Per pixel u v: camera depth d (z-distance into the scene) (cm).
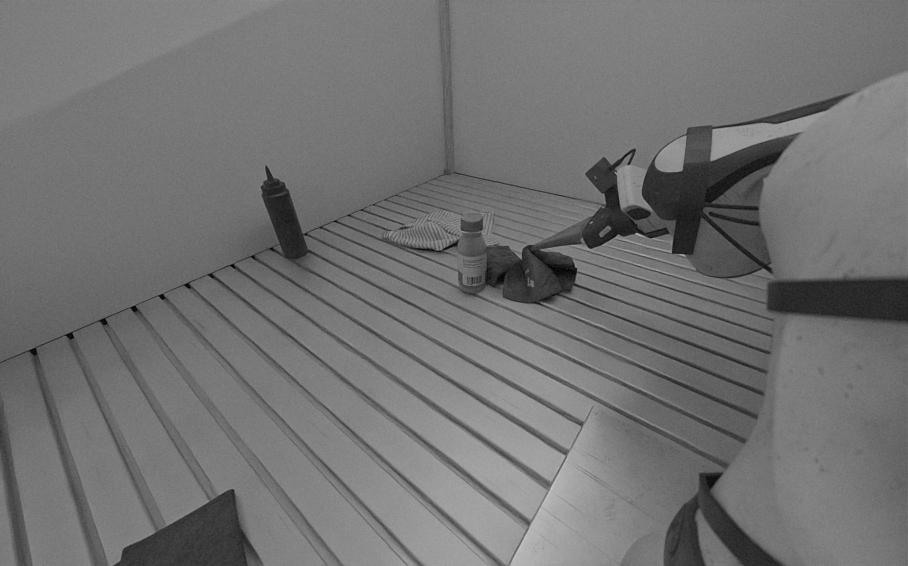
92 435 45.0
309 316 63.4
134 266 65.8
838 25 59.9
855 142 13.1
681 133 80.8
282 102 76.4
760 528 16.2
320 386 50.1
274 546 34.2
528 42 92.0
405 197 110.4
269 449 42.5
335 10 78.6
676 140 36.8
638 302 63.2
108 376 53.1
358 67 87.5
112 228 61.6
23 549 35.8
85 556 34.1
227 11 63.9
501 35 95.5
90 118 55.1
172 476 40.3
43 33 49.0
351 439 43.3
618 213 52.4
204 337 59.8
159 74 59.6
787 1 62.1
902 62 57.7
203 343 60.1
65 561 33.8
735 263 38.1
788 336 15.0
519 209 99.2
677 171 34.3
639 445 40.3
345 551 33.7
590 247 54.6
